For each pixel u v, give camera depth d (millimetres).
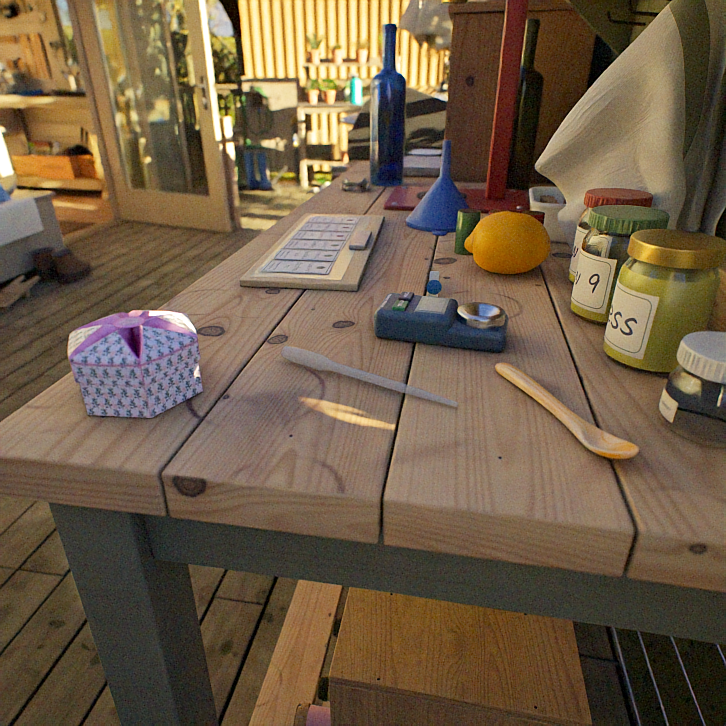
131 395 371
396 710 557
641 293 412
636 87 577
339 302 577
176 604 464
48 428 369
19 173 5610
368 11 6714
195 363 397
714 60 553
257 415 382
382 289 613
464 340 469
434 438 357
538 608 370
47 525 1490
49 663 1143
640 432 364
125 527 384
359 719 575
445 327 469
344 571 387
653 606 352
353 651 575
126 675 467
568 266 686
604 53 1180
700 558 286
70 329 2651
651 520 292
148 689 471
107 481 337
